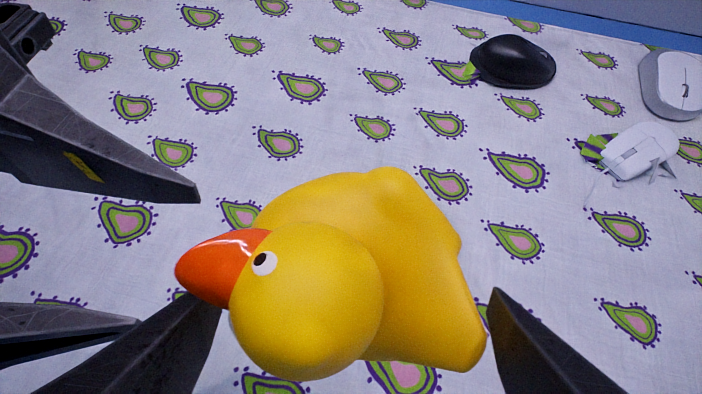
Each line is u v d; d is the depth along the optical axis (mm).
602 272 300
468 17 477
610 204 335
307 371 72
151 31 435
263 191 326
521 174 349
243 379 249
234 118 369
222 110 374
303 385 248
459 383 253
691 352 271
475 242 309
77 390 61
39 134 103
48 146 108
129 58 409
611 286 294
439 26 464
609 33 474
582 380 68
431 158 354
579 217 327
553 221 323
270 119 371
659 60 403
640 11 473
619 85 421
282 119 372
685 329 279
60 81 386
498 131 376
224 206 317
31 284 275
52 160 115
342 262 79
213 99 382
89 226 302
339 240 84
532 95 406
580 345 270
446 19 473
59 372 246
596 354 267
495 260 302
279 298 71
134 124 360
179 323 80
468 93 403
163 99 379
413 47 440
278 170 339
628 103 406
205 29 441
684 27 475
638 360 266
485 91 406
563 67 433
